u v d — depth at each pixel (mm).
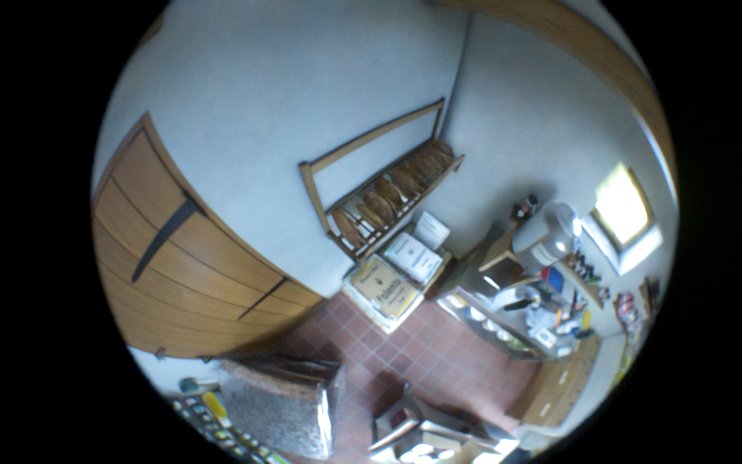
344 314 1627
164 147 152
